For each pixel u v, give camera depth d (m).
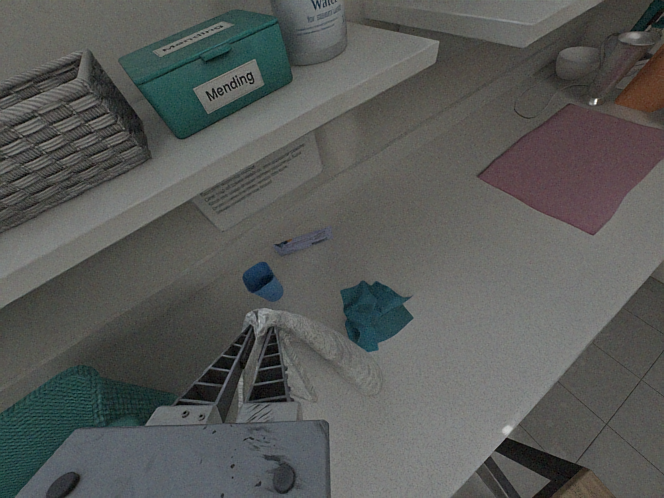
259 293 0.476
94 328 0.502
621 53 0.624
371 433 0.394
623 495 0.867
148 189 0.195
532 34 0.252
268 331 0.150
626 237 0.496
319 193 0.625
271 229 0.609
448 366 0.426
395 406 0.408
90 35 0.255
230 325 0.539
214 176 0.211
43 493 0.060
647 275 0.450
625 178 0.567
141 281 0.504
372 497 0.352
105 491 0.061
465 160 0.695
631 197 0.543
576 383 1.067
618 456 0.923
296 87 0.252
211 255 0.557
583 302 0.444
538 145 0.673
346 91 0.232
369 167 0.675
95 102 0.172
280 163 0.505
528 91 0.826
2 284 0.170
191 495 0.060
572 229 0.526
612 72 0.657
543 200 0.573
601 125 0.675
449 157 0.713
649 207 0.523
